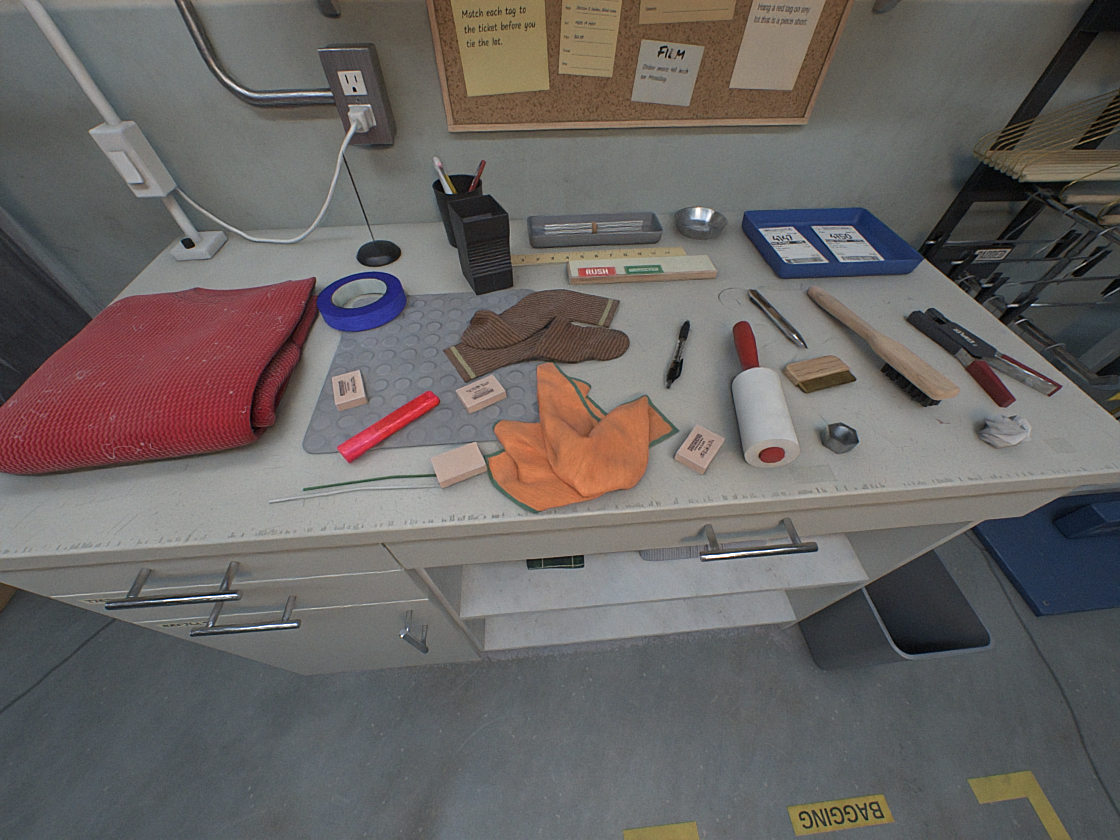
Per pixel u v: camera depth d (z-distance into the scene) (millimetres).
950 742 1020
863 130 733
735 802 952
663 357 547
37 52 563
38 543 383
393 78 624
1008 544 1316
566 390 495
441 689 1092
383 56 603
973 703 1071
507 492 413
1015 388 514
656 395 504
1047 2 612
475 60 607
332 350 554
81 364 460
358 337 567
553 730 1038
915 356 499
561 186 766
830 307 591
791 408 491
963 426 475
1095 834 911
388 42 591
